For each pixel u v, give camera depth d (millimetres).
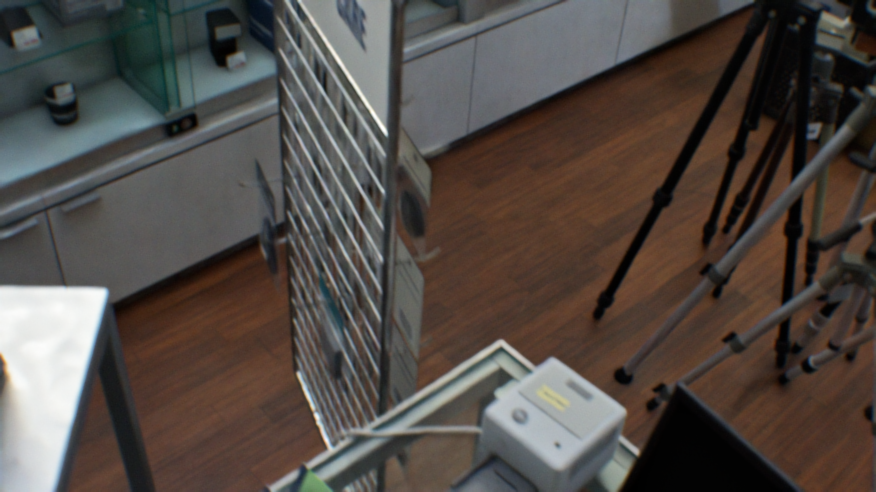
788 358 2460
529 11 2876
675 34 3558
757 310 2589
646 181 2997
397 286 1168
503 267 2654
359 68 947
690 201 2935
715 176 3043
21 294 1044
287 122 1328
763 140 3219
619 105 3318
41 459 884
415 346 1153
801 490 738
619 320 2528
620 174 3015
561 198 2903
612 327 2507
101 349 1036
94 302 1043
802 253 2784
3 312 1022
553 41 3047
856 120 1853
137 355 2326
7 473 869
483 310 2524
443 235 2739
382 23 856
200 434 2163
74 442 932
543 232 2778
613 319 2529
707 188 2991
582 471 982
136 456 1221
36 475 870
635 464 863
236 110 2331
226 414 2211
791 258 2259
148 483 1262
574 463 948
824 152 1914
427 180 988
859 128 1859
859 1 1525
